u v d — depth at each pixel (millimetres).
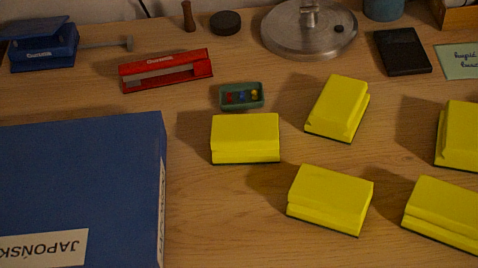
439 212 674
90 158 762
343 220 704
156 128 790
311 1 1028
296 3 1027
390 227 713
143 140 776
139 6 1071
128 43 992
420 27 981
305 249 702
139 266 642
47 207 711
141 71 908
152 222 682
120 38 1031
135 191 717
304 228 723
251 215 743
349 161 791
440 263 674
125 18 1089
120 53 1000
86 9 1069
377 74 908
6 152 782
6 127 816
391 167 778
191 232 733
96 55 1002
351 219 690
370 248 695
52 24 950
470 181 751
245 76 931
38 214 705
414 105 854
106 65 981
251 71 938
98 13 1077
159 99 910
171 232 735
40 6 1058
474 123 765
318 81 908
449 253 682
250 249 708
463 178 755
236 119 808
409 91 876
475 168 750
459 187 696
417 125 826
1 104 934
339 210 691
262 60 955
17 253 668
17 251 669
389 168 777
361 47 957
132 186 723
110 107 907
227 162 800
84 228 684
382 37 951
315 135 828
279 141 827
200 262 701
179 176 798
